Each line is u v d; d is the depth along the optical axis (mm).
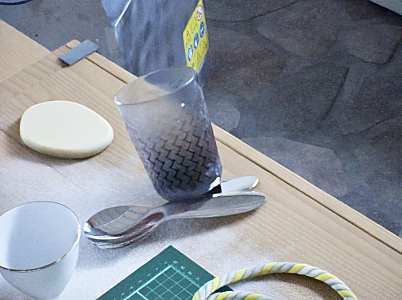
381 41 2632
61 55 1293
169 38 2323
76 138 1166
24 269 1027
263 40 2689
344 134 2403
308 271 1001
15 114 1227
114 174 1137
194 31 2474
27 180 1144
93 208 1103
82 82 1257
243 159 1133
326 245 1033
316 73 2569
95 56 1291
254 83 2567
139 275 1026
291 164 2351
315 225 1053
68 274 989
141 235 1047
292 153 2376
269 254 1032
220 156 1140
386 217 2208
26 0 2012
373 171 2309
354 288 991
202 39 2535
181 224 1073
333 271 1008
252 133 2440
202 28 2526
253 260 1029
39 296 999
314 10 2755
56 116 1197
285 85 2549
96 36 2062
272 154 2381
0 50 1359
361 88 2512
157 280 1019
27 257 1030
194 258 1039
